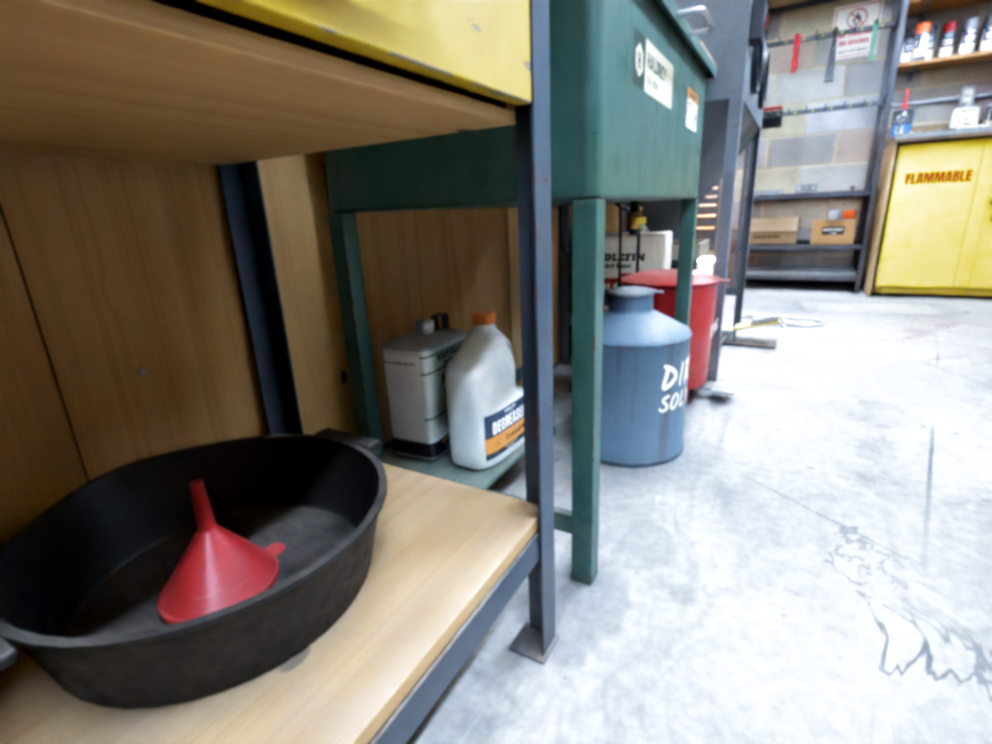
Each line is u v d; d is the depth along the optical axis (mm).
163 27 225
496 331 945
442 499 691
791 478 1116
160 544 616
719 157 1813
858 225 3462
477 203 733
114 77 288
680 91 978
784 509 1006
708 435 1340
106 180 640
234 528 641
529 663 689
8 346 577
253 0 240
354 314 920
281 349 851
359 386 966
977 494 1026
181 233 725
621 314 1179
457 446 949
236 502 676
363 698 410
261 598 390
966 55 2859
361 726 387
